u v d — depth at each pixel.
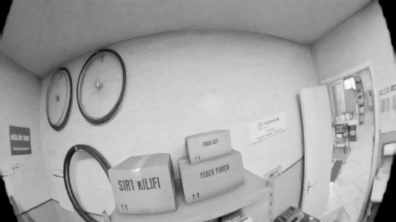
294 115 1.084
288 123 1.054
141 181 0.453
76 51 0.723
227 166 0.575
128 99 0.848
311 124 0.983
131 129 0.825
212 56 0.999
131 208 0.424
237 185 0.575
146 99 0.871
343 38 0.660
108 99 0.820
